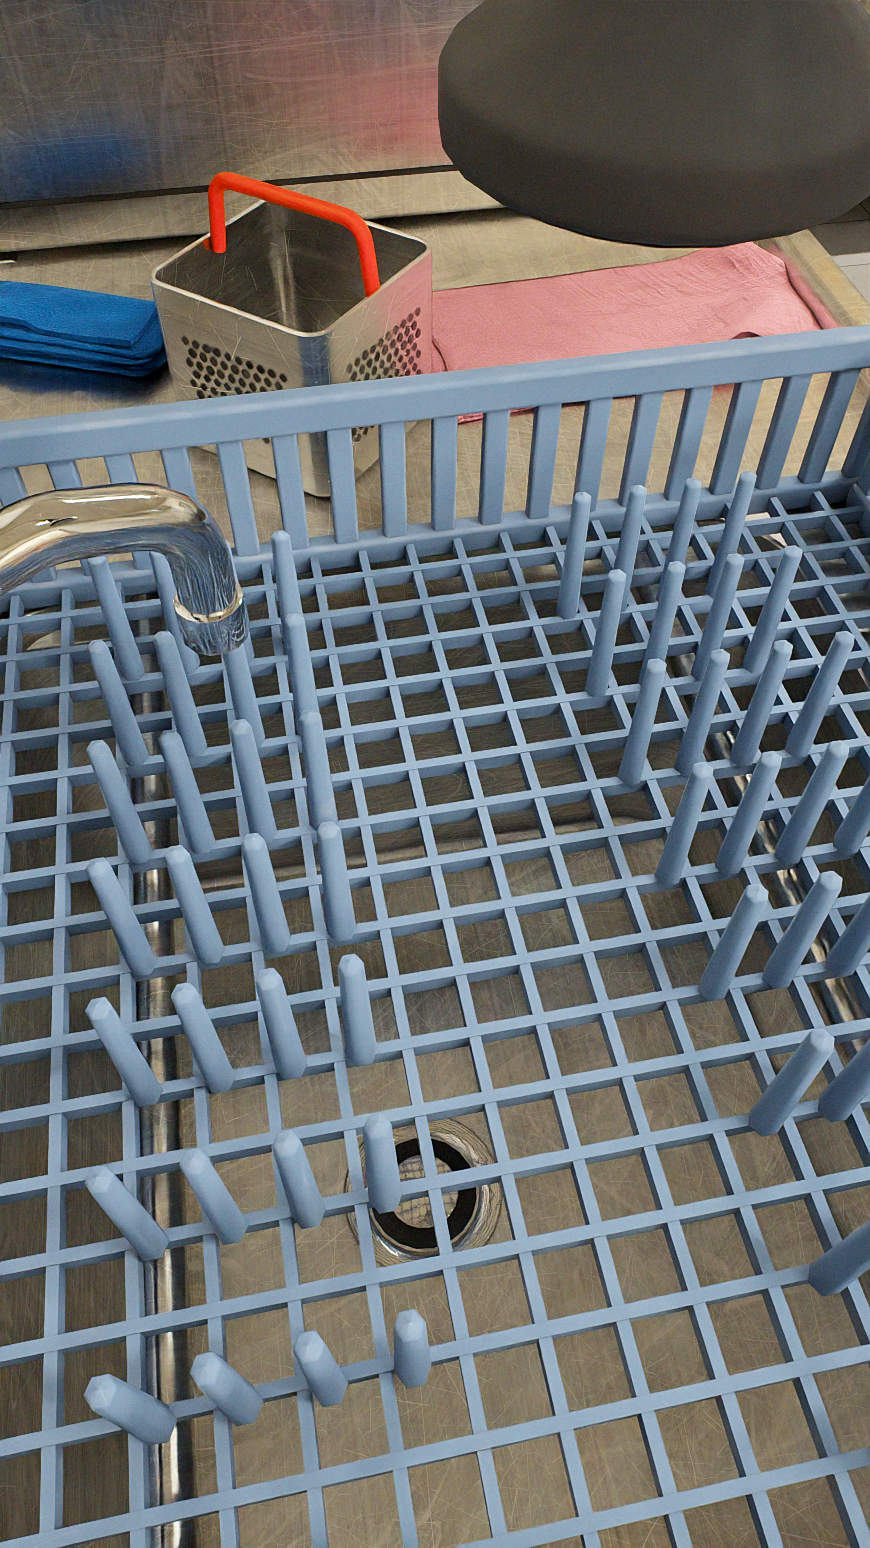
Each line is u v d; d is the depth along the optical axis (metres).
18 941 0.408
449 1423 0.541
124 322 0.648
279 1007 0.326
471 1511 0.519
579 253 0.742
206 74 0.674
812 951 0.416
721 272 0.709
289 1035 0.343
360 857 0.747
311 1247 0.592
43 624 0.509
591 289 0.708
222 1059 0.352
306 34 0.667
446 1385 0.551
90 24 0.642
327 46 0.674
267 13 0.654
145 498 0.322
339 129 0.713
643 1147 0.355
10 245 0.733
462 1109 0.364
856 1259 0.298
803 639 0.498
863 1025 0.380
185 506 0.332
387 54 0.683
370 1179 0.322
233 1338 0.565
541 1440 0.537
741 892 0.665
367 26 0.669
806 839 0.409
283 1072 0.364
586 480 0.531
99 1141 0.559
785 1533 0.513
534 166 0.149
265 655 0.589
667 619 0.445
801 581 0.548
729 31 0.141
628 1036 0.667
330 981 0.392
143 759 0.452
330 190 0.743
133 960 0.384
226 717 0.476
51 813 0.576
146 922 0.415
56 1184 0.348
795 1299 0.576
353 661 0.499
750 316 0.658
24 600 0.520
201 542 0.340
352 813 0.710
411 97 0.706
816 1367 0.315
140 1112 0.379
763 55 0.142
